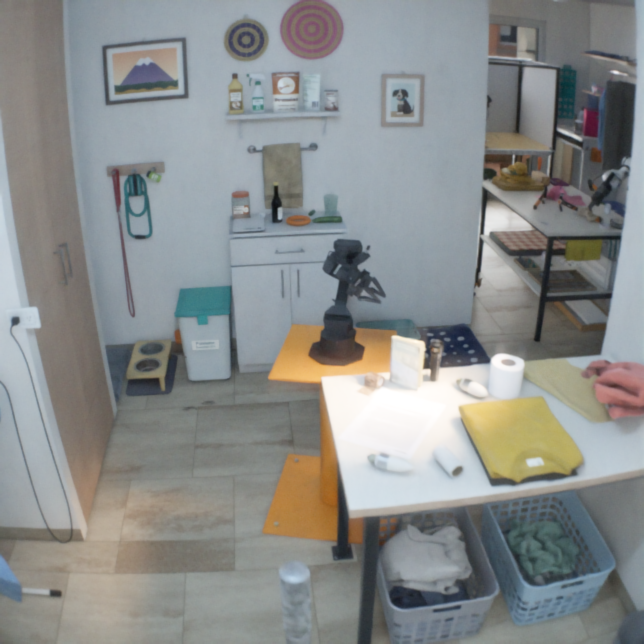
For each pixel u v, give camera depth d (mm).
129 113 3350
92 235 3627
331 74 3383
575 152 6330
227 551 2503
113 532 2576
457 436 1875
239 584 2341
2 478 2335
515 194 4471
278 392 3589
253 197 3643
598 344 4025
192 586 2324
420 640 2076
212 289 3756
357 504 1621
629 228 2106
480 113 3558
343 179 3654
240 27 3203
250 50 3266
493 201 7056
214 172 3554
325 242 3425
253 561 2455
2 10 1715
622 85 5368
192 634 2108
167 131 3421
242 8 3171
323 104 3453
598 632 2007
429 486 1677
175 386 3648
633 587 2047
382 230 3814
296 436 3219
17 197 2022
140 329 3922
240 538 2572
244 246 3386
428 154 3638
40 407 2211
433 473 1726
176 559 2452
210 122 3428
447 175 3705
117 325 3893
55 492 2387
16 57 1922
